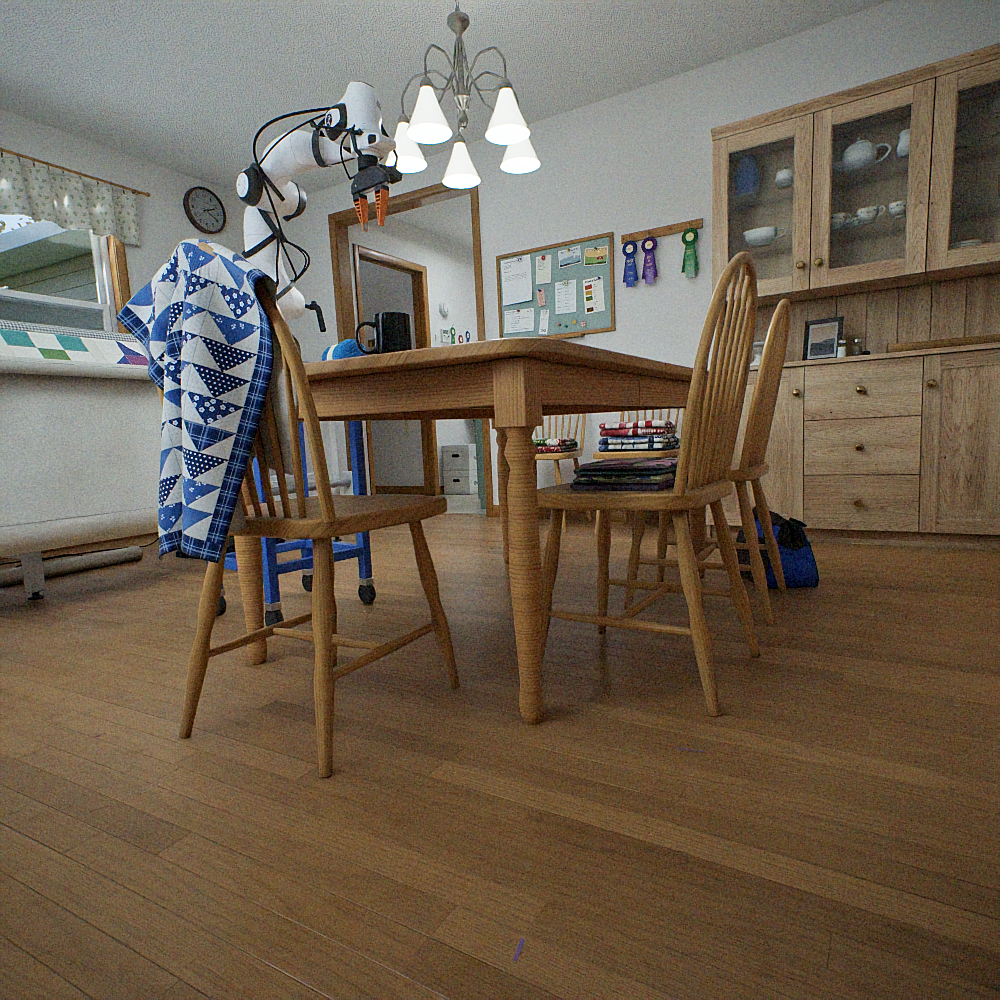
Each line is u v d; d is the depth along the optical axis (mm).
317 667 1169
